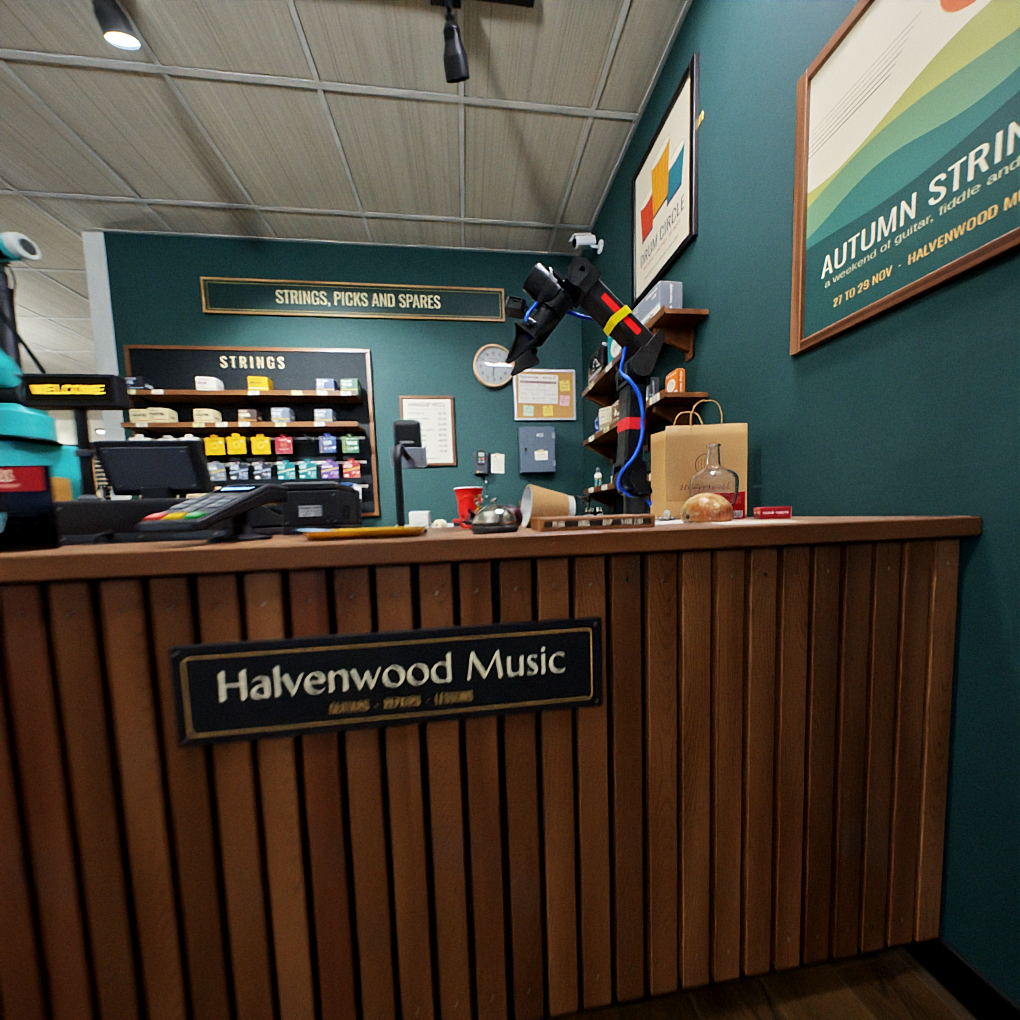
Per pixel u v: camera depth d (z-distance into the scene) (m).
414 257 2.360
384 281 2.347
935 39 0.630
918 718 0.632
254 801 0.506
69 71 1.392
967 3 0.590
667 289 1.293
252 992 0.522
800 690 0.599
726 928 0.612
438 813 0.538
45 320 3.023
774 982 0.686
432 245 2.341
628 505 0.830
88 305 2.842
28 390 0.698
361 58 1.383
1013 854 0.584
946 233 0.626
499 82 1.474
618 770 0.569
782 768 0.605
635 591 0.553
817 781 0.615
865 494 0.778
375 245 2.319
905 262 0.685
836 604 0.597
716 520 0.691
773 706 0.595
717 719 0.585
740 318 1.102
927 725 0.636
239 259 2.239
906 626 0.616
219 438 2.176
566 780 0.559
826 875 0.630
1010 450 0.570
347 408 2.319
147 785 0.486
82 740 0.473
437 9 1.257
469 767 0.539
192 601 0.483
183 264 2.205
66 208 1.981
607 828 0.573
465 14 1.272
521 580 0.530
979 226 0.587
